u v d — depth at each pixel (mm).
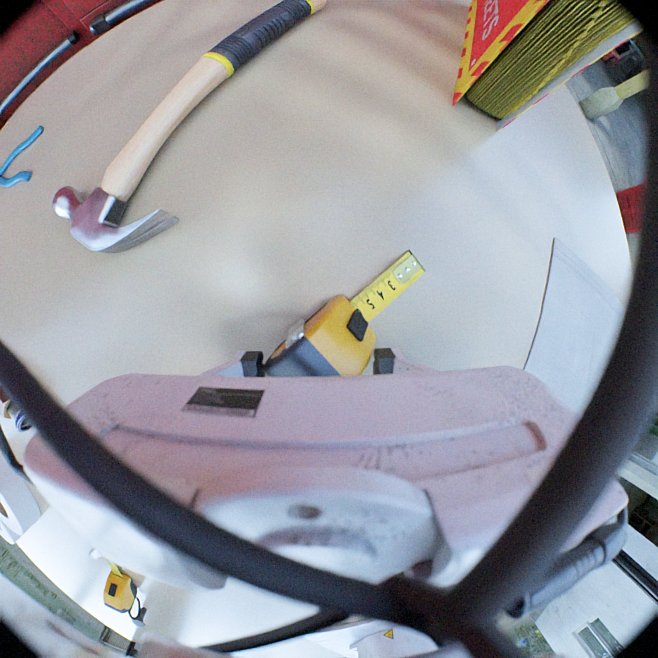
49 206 147
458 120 167
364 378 97
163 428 67
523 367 203
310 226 173
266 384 94
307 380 97
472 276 187
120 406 74
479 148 172
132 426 66
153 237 165
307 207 171
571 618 936
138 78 137
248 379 98
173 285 171
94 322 169
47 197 145
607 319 206
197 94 134
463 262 185
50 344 166
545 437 56
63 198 127
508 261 188
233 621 241
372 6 140
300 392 89
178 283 172
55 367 170
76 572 216
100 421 65
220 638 256
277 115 159
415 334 189
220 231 169
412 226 178
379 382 94
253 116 157
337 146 166
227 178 164
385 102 162
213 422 72
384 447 66
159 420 70
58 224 152
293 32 143
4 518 135
